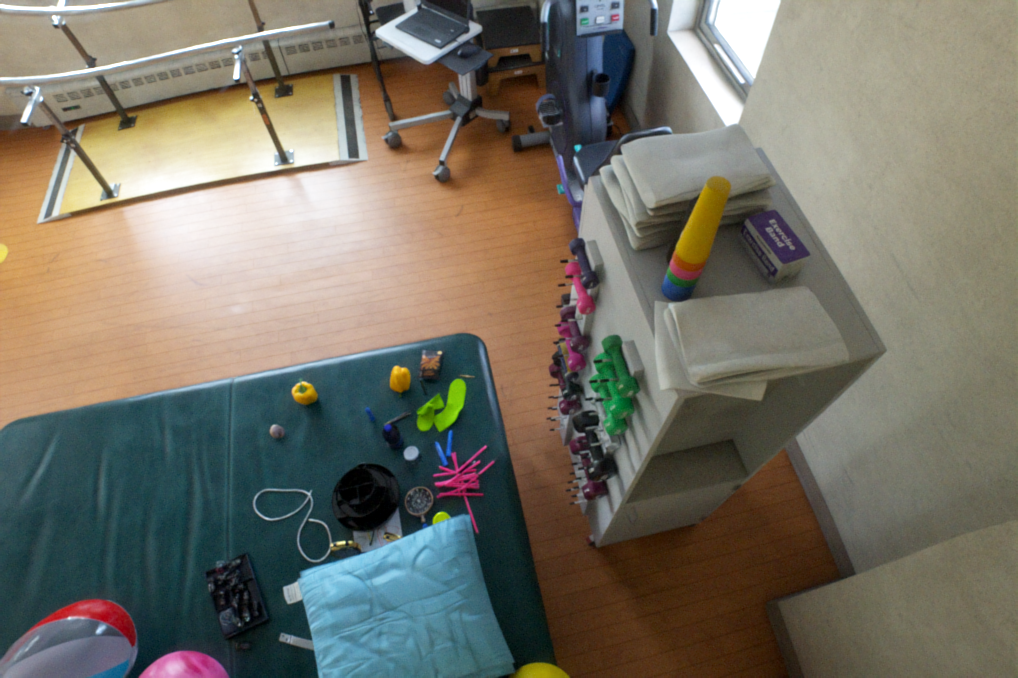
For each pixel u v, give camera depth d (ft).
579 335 5.731
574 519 8.481
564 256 11.057
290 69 13.768
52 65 12.415
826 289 4.102
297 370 7.958
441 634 5.233
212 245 11.293
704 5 9.865
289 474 7.205
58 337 10.230
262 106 11.148
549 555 8.227
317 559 6.666
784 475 8.782
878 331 6.534
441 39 10.223
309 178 12.216
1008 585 3.877
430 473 7.181
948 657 4.536
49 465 7.244
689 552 8.224
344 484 6.695
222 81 13.586
